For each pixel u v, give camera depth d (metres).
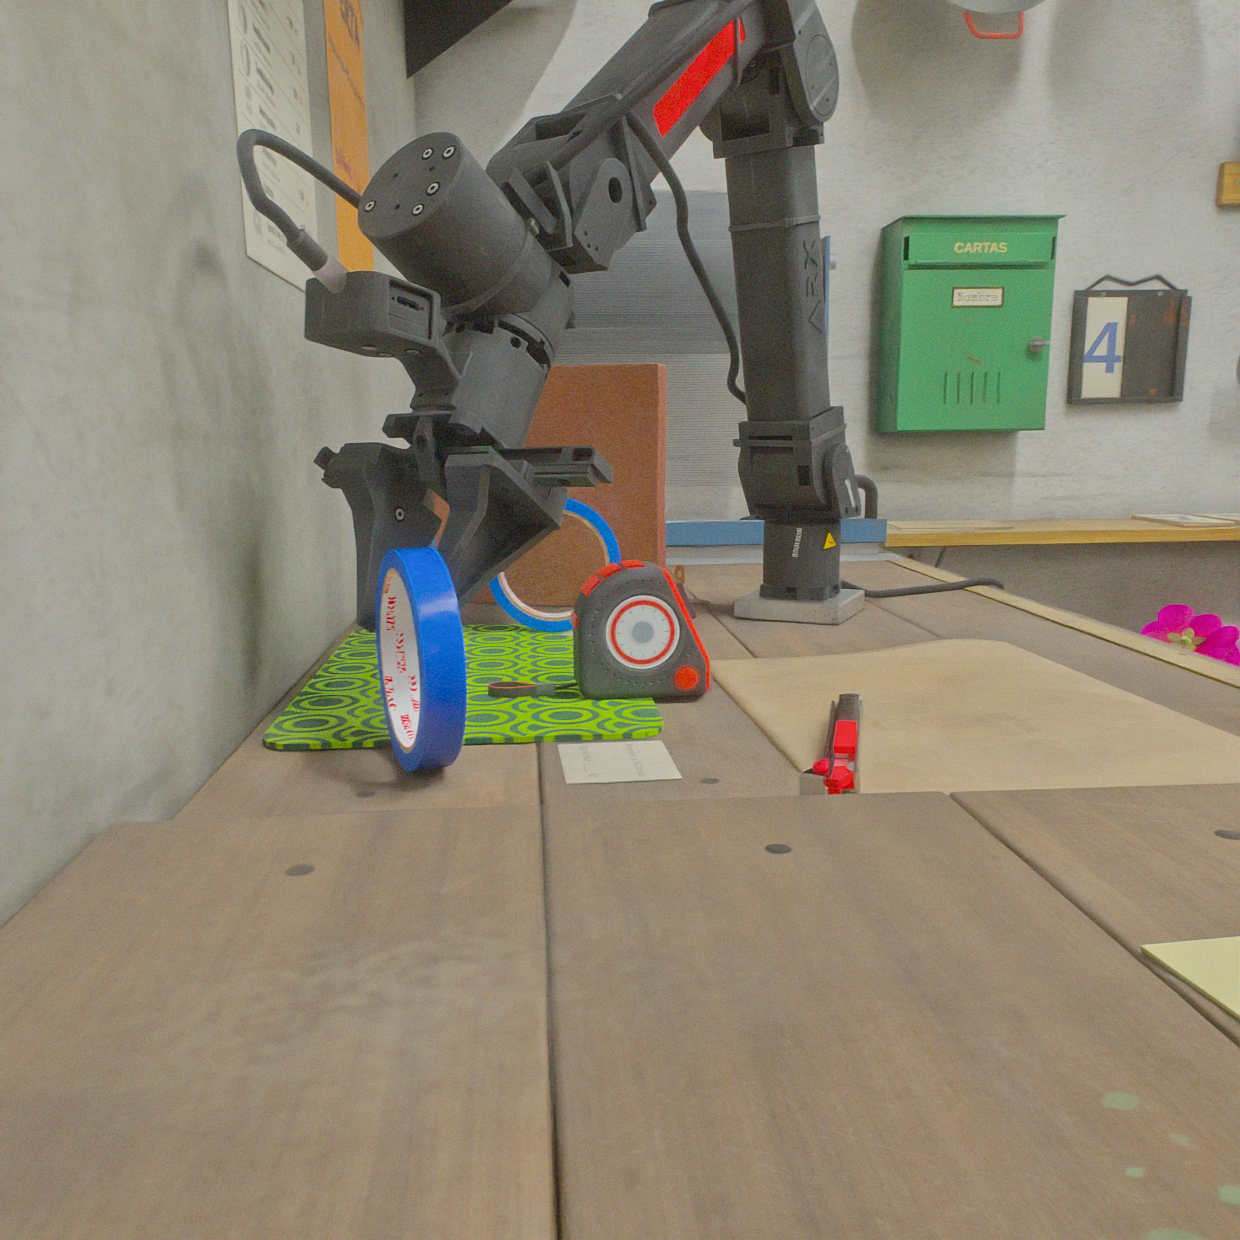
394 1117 0.209
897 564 1.180
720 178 1.608
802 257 0.767
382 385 1.114
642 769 0.479
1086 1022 0.240
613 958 0.269
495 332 0.530
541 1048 0.232
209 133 0.518
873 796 0.385
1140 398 1.699
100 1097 0.217
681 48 0.528
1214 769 0.448
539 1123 0.207
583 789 0.456
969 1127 0.205
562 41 1.558
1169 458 1.738
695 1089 0.216
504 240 0.513
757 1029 0.237
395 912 0.297
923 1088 0.216
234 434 0.545
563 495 0.522
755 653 0.730
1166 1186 0.189
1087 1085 0.218
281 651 0.635
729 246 1.389
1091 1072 0.222
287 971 0.265
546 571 0.922
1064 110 1.633
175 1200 0.188
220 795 0.454
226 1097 0.216
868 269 1.648
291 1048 0.233
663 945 0.276
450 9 1.426
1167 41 1.630
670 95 0.620
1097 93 1.633
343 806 0.439
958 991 0.253
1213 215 1.679
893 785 0.454
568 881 0.315
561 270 0.555
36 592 0.326
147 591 0.418
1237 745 0.482
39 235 0.335
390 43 1.270
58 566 0.341
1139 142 1.651
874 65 1.600
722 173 1.607
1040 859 0.330
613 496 0.896
